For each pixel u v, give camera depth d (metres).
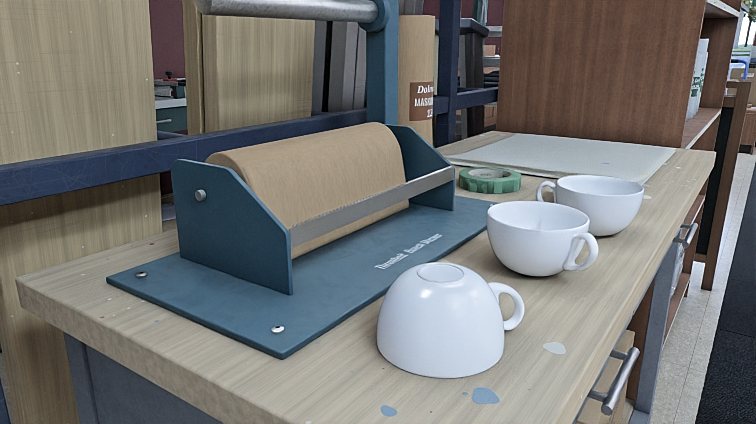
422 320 0.430
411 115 1.006
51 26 0.677
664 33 1.347
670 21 1.334
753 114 5.674
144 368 0.491
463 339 0.427
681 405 1.815
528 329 0.506
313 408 0.397
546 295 0.573
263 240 0.557
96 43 0.726
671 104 1.375
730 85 2.296
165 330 0.504
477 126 1.888
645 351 1.461
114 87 0.761
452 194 0.822
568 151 1.279
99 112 0.754
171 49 3.257
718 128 2.383
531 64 1.551
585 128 1.508
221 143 0.835
